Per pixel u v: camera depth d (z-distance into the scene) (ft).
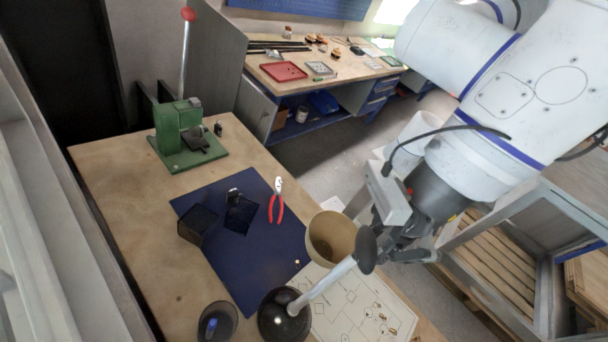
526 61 0.671
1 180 1.341
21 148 1.679
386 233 6.876
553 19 0.644
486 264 6.835
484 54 0.997
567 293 7.457
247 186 2.907
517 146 0.695
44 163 1.663
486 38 0.996
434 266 6.579
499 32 0.992
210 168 2.915
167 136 2.544
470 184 0.792
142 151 2.759
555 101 0.629
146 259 2.053
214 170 2.915
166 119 2.393
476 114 0.758
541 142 0.673
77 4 3.448
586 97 0.602
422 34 1.117
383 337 2.265
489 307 5.808
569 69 0.603
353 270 2.631
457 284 6.027
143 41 4.773
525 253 7.744
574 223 6.994
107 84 4.401
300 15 7.034
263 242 2.496
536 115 0.655
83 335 1.176
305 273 2.430
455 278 6.103
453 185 0.837
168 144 2.626
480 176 0.771
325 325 2.169
